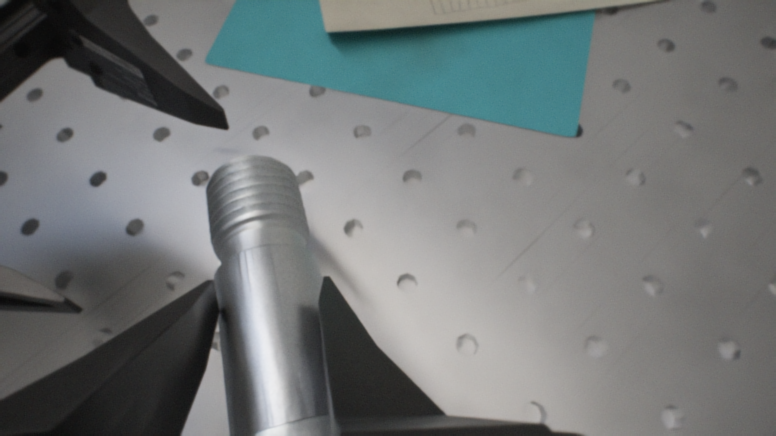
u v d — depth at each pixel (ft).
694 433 0.832
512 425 0.165
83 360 0.285
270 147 1.107
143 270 1.005
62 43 0.621
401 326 0.931
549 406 0.861
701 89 1.106
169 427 0.330
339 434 0.174
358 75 1.172
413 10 1.239
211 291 0.399
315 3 1.273
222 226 0.460
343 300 0.359
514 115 1.103
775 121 1.063
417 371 0.897
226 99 1.168
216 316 0.410
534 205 1.015
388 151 1.086
